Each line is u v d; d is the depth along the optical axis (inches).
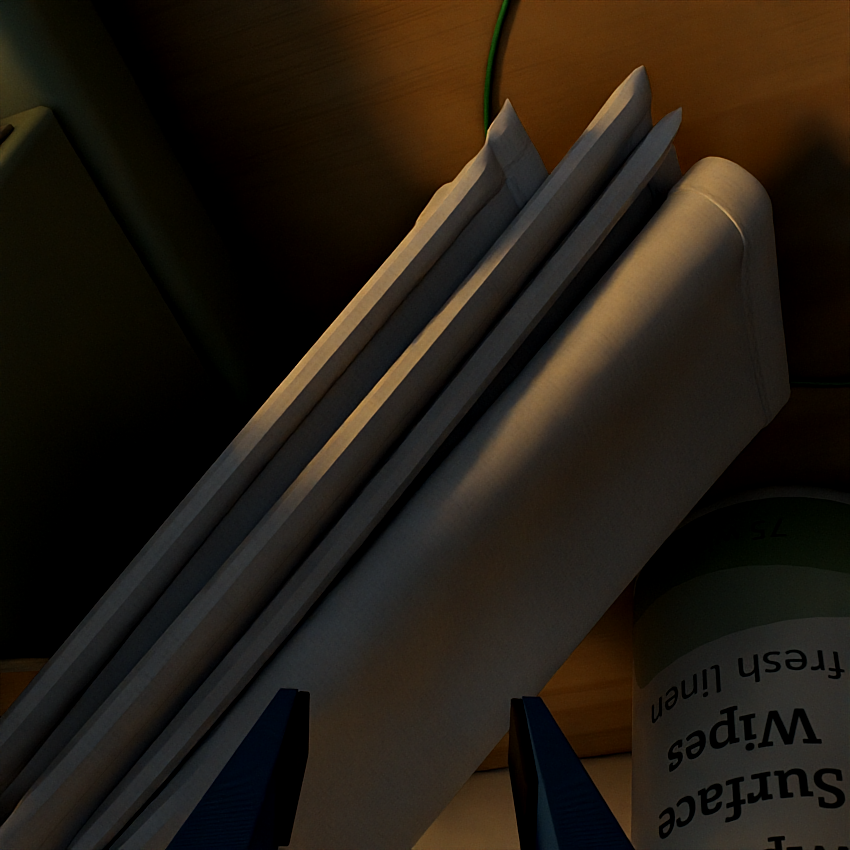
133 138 13.22
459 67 13.73
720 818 13.27
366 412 10.77
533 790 7.39
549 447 11.50
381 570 10.91
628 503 13.40
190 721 10.25
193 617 9.98
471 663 12.68
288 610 10.64
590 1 13.09
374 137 14.39
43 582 10.51
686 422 13.53
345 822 12.30
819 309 15.02
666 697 15.18
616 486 13.16
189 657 9.94
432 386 11.30
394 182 14.71
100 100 12.76
